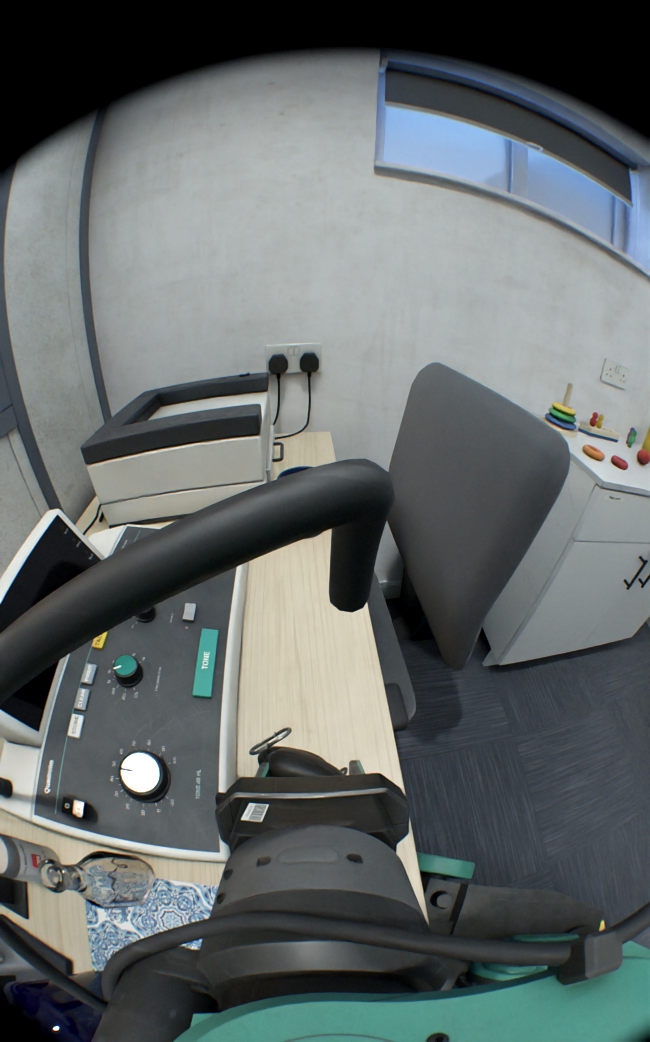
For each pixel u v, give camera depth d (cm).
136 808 22.0
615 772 90.5
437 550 52.1
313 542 55.9
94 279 44.9
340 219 48.1
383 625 78.8
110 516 55.0
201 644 35.5
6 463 36.2
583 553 76.3
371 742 34.1
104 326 56.4
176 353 68.6
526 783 92.8
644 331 63.6
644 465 75.8
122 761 23.1
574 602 92.3
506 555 38.3
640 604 102.3
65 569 31.9
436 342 75.5
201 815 23.8
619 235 44.7
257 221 45.8
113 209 30.4
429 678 121.8
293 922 5.9
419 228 50.3
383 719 36.0
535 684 119.5
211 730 29.8
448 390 47.1
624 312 60.4
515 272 58.0
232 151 26.7
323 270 58.8
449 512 48.2
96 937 14.2
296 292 62.6
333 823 14.8
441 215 46.8
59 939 11.9
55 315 36.6
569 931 43.1
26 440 40.3
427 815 87.7
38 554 28.2
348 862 9.9
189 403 67.3
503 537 37.8
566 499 73.7
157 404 64.6
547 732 105.3
